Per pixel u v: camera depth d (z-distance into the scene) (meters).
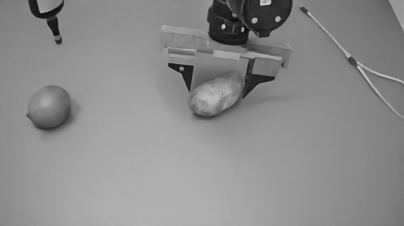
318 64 0.577
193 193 0.417
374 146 0.485
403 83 0.577
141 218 0.391
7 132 0.436
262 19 0.315
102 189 0.407
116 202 0.400
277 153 0.463
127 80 0.512
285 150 0.467
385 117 0.523
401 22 0.699
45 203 0.386
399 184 0.449
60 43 0.545
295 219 0.408
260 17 0.312
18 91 0.480
